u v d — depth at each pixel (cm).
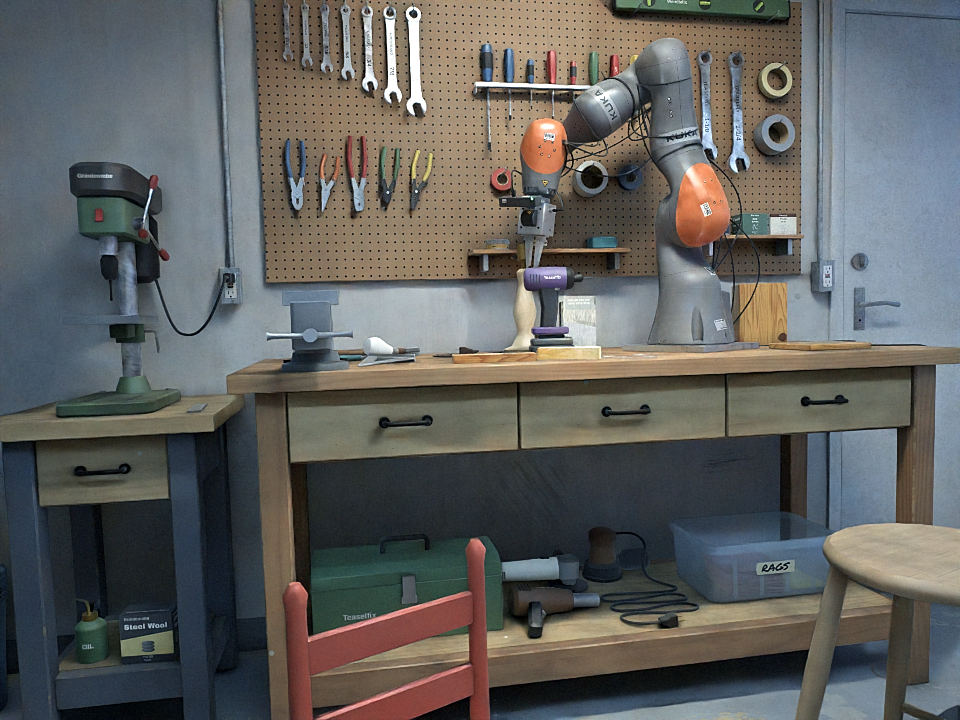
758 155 236.7
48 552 167.9
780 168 238.4
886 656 204.8
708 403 173.6
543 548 235.0
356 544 224.0
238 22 207.8
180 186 208.0
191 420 163.2
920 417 183.4
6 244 200.8
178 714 184.0
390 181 216.1
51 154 201.3
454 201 220.0
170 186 207.5
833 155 242.7
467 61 217.8
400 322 221.9
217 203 210.1
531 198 188.7
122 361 188.3
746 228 229.2
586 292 231.8
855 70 243.8
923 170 251.0
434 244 219.7
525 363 162.4
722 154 234.5
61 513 208.1
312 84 210.3
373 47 212.7
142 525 212.3
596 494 237.0
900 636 128.5
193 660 170.7
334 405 157.8
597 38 224.5
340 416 158.1
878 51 244.9
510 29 219.5
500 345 227.9
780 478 242.5
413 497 226.2
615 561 218.7
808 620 184.7
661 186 231.5
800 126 238.7
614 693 189.0
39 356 204.3
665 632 179.9
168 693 172.7
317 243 213.6
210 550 204.2
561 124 193.2
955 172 253.3
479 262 222.3
